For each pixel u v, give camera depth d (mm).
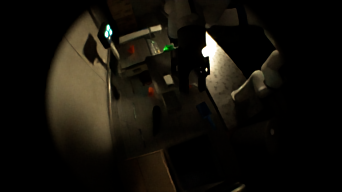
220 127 618
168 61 439
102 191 264
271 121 747
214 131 611
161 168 399
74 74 353
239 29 2168
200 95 719
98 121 463
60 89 255
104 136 468
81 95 382
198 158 541
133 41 844
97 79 568
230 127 645
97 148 376
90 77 490
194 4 175
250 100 715
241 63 1979
